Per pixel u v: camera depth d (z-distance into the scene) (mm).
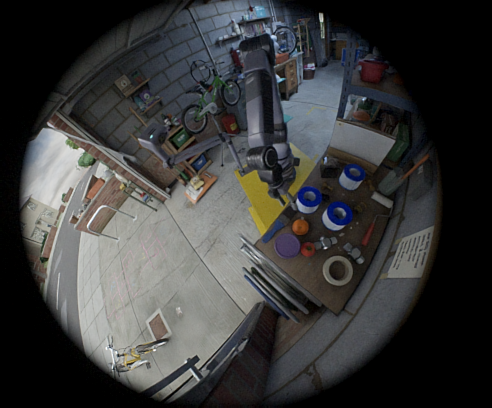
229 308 1187
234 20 1327
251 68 206
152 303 1483
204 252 1610
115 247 2397
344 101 443
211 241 1652
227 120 2310
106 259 2343
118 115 1340
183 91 1739
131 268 1930
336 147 578
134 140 1667
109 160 1438
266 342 549
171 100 1708
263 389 249
